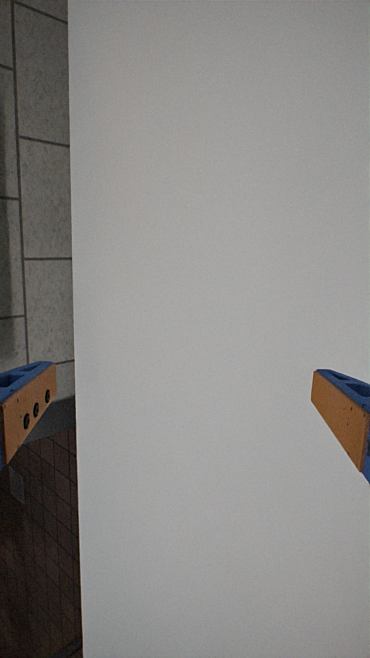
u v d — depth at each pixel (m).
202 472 0.359
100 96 0.387
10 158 0.540
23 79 0.535
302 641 0.309
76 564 2.333
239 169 0.293
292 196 0.269
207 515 0.361
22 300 0.584
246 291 0.303
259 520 0.322
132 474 0.430
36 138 0.560
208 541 0.365
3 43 0.511
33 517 2.655
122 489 0.446
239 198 0.297
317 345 0.270
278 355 0.291
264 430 0.308
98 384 0.451
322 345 0.268
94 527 0.498
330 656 0.294
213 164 0.308
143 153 0.357
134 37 0.347
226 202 0.305
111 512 0.467
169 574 0.409
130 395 0.414
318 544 0.289
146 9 0.334
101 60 0.379
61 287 0.623
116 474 0.450
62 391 0.654
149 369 0.389
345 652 0.285
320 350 0.269
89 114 0.402
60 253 0.613
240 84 0.284
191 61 0.310
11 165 0.543
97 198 0.410
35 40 0.537
